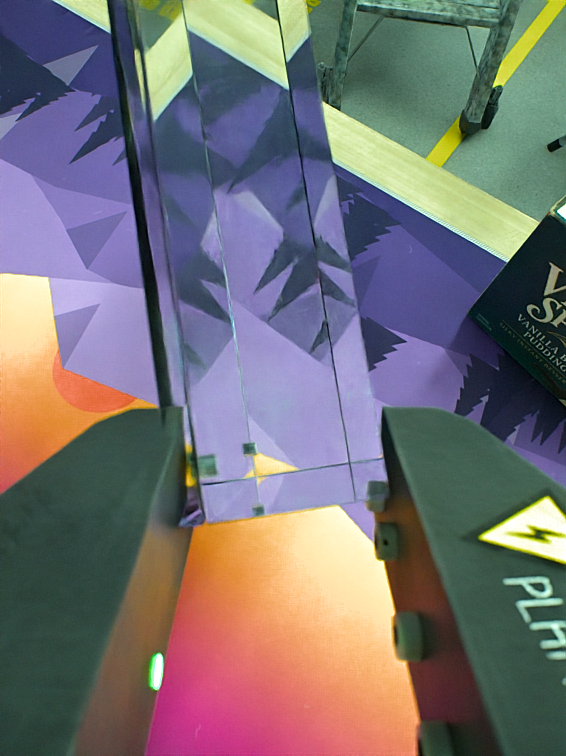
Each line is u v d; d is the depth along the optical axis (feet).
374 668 0.805
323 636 0.816
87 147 1.144
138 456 0.286
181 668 0.787
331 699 0.785
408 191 1.173
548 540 0.227
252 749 0.755
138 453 0.289
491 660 0.177
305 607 0.830
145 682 0.233
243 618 0.818
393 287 1.064
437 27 5.906
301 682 0.791
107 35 1.277
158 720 0.761
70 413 0.921
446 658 0.202
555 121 5.478
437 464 0.278
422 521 0.238
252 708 0.774
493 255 1.110
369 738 0.770
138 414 0.327
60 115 1.172
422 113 5.390
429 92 5.511
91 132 1.160
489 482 0.264
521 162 5.231
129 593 0.209
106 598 0.201
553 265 0.828
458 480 0.265
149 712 0.239
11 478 0.873
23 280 1.012
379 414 0.960
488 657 0.178
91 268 1.032
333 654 0.808
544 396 0.996
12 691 0.169
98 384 0.944
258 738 0.761
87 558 0.220
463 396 0.984
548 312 0.884
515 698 0.166
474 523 0.237
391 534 0.292
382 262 1.084
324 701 0.784
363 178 1.164
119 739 0.196
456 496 0.254
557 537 0.228
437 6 4.536
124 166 1.131
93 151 1.141
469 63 5.720
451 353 1.016
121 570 0.213
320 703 0.782
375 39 5.761
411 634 0.238
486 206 1.172
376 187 1.157
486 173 5.145
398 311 1.043
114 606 0.198
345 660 0.806
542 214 5.001
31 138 1.143
